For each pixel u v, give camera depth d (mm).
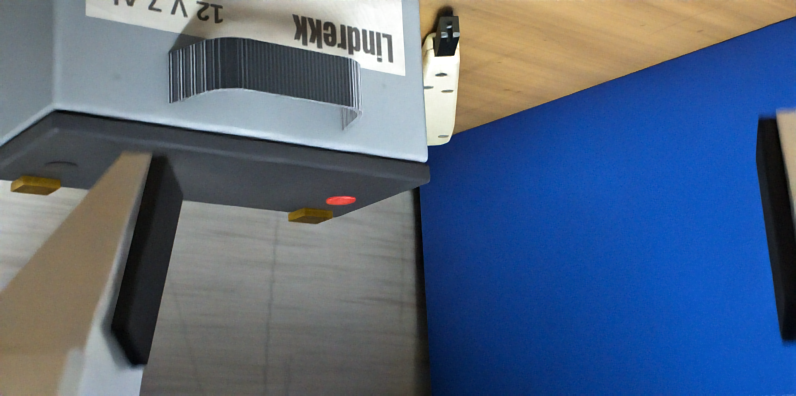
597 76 700
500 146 760
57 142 445
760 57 641
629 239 685
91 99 444
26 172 478
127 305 152
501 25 623
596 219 702
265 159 479
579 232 710
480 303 757
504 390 736
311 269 760
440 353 775
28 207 651
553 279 719
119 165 166
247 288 728
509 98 729
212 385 700
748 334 627
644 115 687
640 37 647
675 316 659
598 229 701
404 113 520
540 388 717
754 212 633
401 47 526
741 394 626
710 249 648
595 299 697
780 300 143
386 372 782
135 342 153
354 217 790
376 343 781
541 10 607
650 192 679
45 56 446
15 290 152
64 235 158
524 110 750
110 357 151
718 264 644
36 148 450
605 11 612
